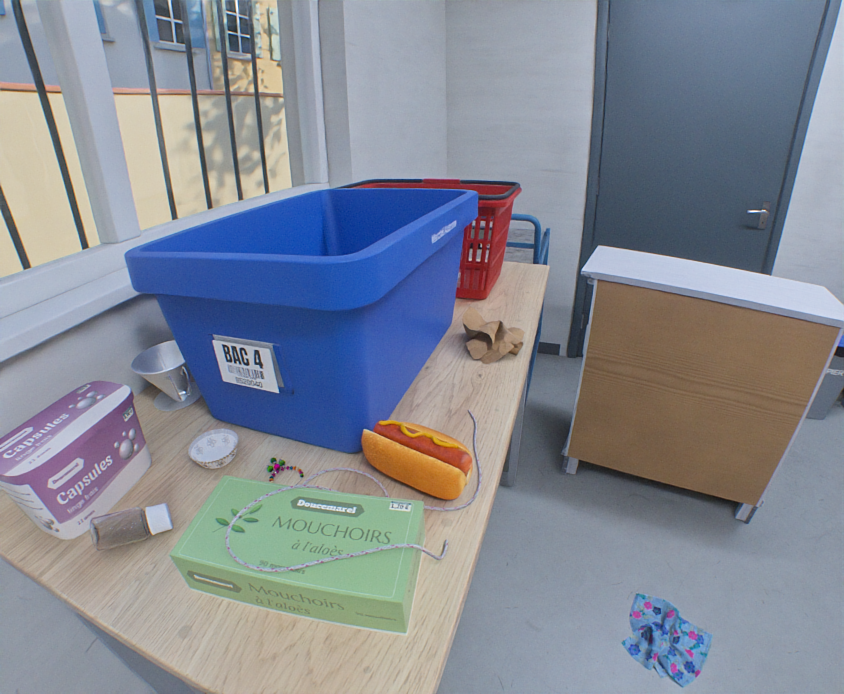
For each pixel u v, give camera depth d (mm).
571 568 1347
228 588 356
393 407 647
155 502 479
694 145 1901
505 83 2054
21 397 497
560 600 1241
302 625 354
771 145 1765
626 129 1979
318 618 355
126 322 667
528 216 1511
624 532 1463
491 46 1981
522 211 2350
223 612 359
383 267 435
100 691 626
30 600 515
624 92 1897
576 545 1431
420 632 352
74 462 405
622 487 1667
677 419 1413
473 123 2203
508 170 2268
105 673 636
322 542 372
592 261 1457
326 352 477
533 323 940
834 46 1492
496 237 998
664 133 1925
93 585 366
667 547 1381
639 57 1793
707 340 1254
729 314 1186
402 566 350
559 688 990
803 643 1002
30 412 511
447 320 881
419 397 693
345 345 469
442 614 368
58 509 391
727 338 1218
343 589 329
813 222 1845
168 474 526
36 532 417
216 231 642
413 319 648
